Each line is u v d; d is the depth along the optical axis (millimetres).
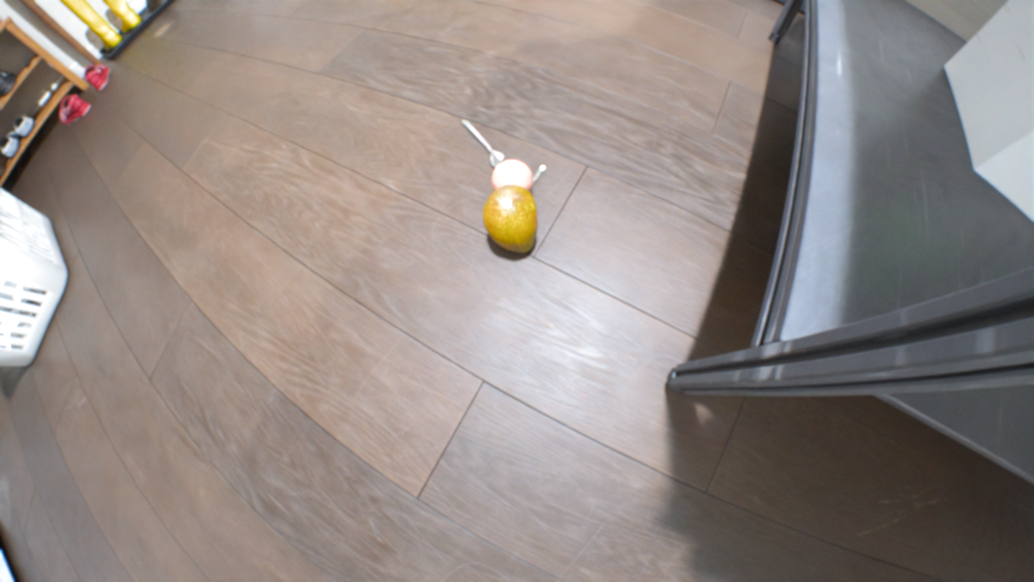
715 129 540
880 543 317
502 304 451
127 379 420
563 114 554
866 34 325
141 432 390
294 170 541
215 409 408
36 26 577
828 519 340
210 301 465
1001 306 66
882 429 371
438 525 364
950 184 244
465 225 490
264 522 357
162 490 361
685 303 445
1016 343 56
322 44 670
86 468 360
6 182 703
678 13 660
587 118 549
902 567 301
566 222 487
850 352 141
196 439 392
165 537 335
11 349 365
